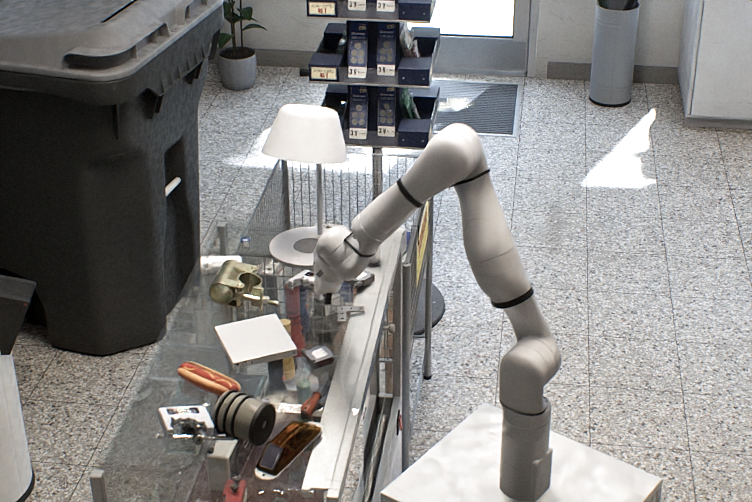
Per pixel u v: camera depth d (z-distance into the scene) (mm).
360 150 5801
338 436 2470
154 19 3968
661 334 4486
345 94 4375
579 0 6324
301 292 3171
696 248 5012
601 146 5826
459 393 4190
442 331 4509
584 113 6149
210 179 5554
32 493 3770
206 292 4744
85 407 4133
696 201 5355
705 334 4485
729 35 5718
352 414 2531
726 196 5393
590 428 4026
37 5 4117
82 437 3998
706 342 4442
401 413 3429
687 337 4469
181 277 4641
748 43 5724
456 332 4503
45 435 4008
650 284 4779
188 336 4489
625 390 4200
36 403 4153
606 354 4381
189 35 4118
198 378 2576
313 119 2862
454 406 4129
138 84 3832
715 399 4155
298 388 3126
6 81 3836
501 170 5617
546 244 5045
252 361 2657
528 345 2381
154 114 4074
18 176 4069
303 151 2853
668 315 4593
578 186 5480
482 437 2679
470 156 2270
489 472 2580
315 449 2446
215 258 2968
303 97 6334
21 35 3838
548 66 6495
